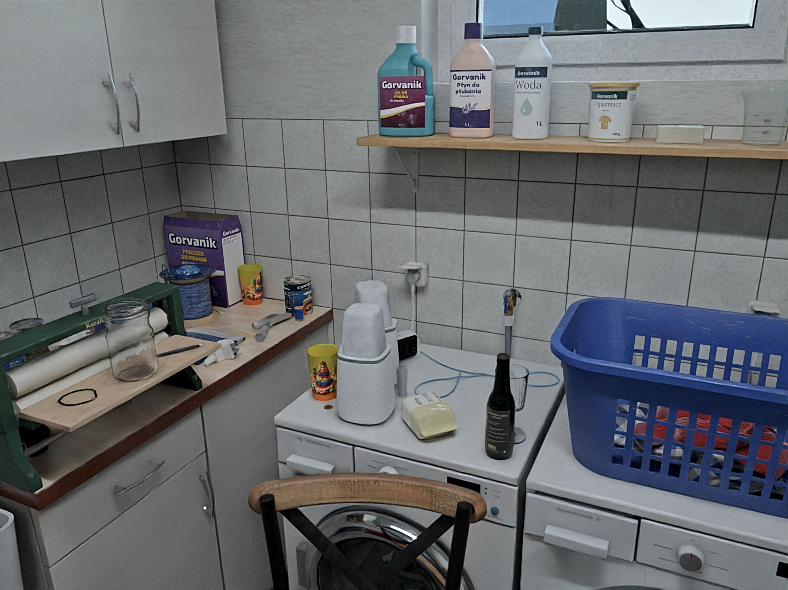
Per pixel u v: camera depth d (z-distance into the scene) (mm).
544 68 1452
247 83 1956
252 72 1937
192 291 1921
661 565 1196
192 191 2182
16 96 1317
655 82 1482
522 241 1735
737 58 1485
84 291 1906
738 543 1122
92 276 1925
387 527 1417
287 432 1508
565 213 1663
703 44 1505
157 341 1461
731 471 1241
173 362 1345
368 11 1724
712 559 1149
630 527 1195
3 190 1644
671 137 1380
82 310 1291
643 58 1567
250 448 1789
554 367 1748
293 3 1810
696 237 1547
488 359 1803
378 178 1864
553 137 1560
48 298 1800
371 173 1869
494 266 1793
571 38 1627
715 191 1499
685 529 1158
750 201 1473
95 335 1321
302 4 1799
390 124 1635
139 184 2044
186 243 2081
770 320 1340
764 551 1105
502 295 1809
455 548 1150
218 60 1845
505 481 1288
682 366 1654
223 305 2095
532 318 1791
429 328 1945
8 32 1286
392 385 1493
